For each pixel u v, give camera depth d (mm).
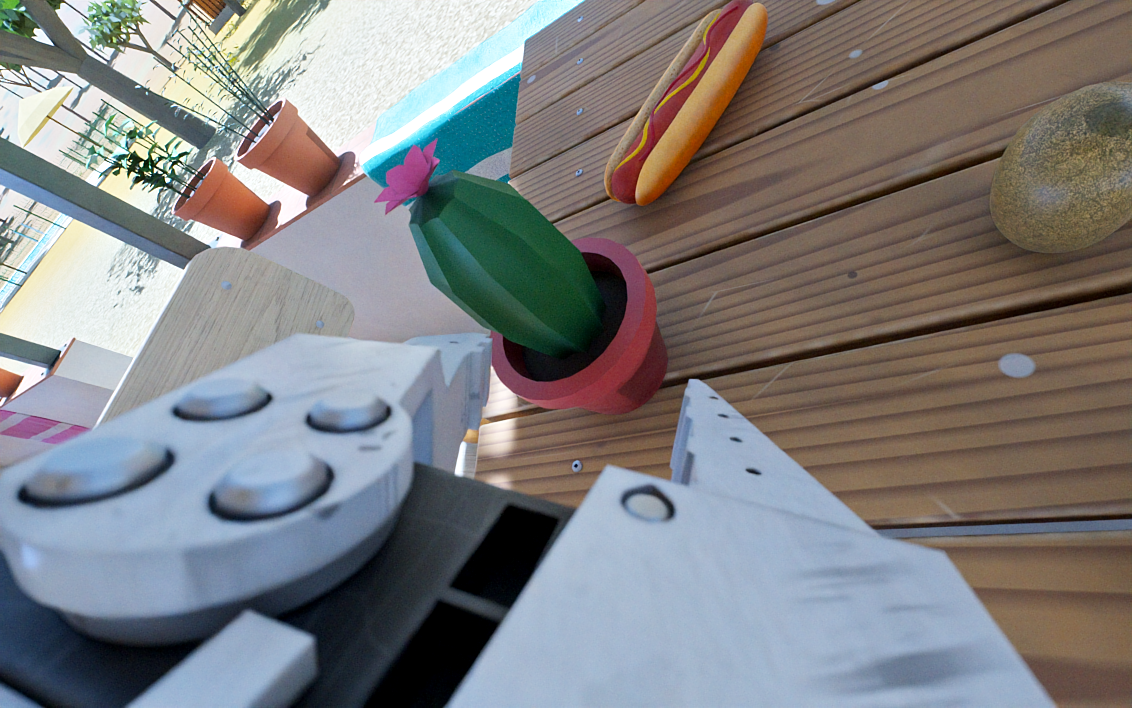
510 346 206
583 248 201
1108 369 140
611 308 192
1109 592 122
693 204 257
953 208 184
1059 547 130
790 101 252
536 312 152
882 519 154
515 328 161
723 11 268
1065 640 122
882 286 185
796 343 194
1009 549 135
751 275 219
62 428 2327
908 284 181
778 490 52
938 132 200
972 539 140
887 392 169
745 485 52
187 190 1045
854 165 215
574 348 185
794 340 195
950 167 194
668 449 204
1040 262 161
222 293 523
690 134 251
